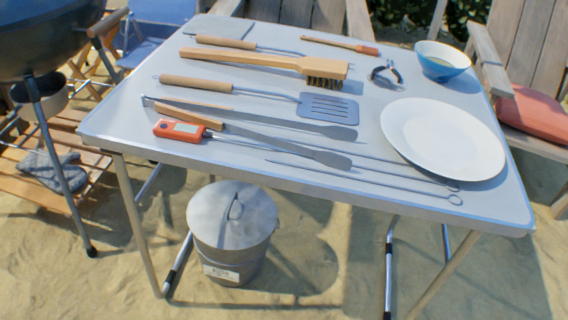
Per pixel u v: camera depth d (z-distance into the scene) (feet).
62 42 2.731
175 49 2.791
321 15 5.882
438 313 3.684
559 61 5.239
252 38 3.050
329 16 5.876
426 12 8.420
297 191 1.873
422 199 1.814
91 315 3.325
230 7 4.834
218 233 3.217
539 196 5.228
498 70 4.279
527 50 5.355
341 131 2.064
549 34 5.156
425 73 2.821
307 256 4.133
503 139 2.301
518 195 1.898
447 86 2.771
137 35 6.254
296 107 2.321
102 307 3.410
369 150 2.068
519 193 1.911
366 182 1.871
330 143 2.082
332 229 4.452
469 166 1.992
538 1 5.043
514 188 1.939
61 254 3.788
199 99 2.294
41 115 2.978
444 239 2.590
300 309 3.642
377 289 3.881
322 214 4.619
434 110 2.377
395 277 4.002
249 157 1.932
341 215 4.632
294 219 4.518
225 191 3.578
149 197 4.567
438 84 2.776
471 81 2.903
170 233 4.185
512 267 4.181
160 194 4.620
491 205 1.821
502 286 3.973
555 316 3.645
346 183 1.853
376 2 8.701
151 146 1.923
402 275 4.027
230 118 2.172
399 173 1.946
